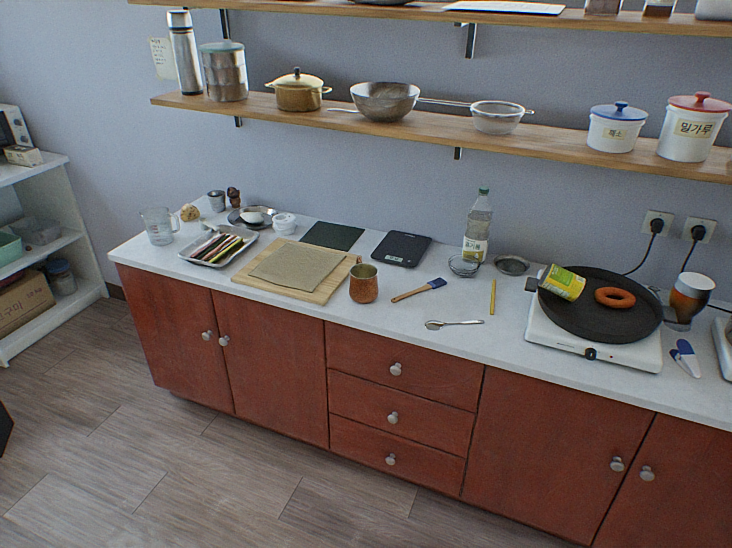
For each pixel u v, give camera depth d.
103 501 1.809
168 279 1.698
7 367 2.379
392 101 1.401
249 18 1.663
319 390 1.689
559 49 1.360
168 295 1.745
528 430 1.408
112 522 1.743
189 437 2.048
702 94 1.173
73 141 2.314
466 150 1.607
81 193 2.489
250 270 1.625
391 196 1.803
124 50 1.931
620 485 1.389
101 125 2.189
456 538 1.705
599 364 1.291
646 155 1.261
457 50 1.462
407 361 1.454
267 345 1.673
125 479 1.884
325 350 1.587
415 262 1.671
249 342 1.703
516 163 1.566
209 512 1.777
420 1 1.433
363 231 1.884
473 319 1.444
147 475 1.899
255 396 1.860
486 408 1.428
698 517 1.331
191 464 1.941
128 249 1.762
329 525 1.740
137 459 1.958
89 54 2.009
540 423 1.377
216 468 1.927
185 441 2.031
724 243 1.450
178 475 1.900
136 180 2.284
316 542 1.690
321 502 1.812
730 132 1.306
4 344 2.369
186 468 1.926
